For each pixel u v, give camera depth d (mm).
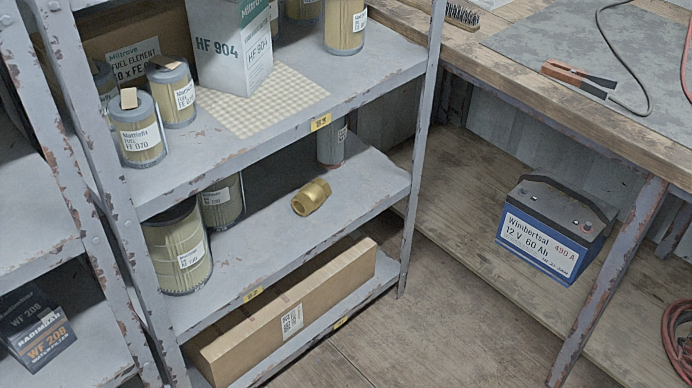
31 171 1008
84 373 1147
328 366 1722
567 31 1384
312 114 1140
